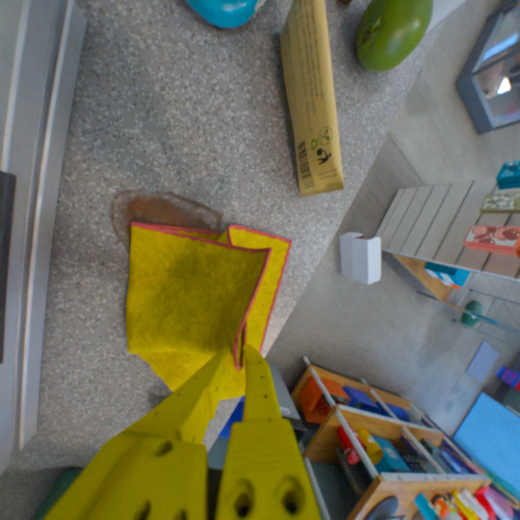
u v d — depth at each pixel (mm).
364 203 1297
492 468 2213
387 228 1267
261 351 210
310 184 162
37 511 143
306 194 176
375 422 1137
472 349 2243
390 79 190
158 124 143
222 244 153
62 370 157
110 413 176
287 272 199
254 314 196
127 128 137
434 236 956
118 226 149
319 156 137
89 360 161
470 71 1247
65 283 145
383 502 714
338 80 175
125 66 129
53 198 129
